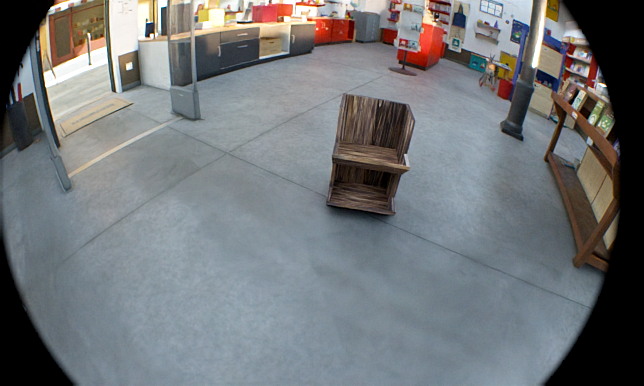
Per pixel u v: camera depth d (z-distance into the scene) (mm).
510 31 5210
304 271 1001
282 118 2104
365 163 1054
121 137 1774
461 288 936
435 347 738
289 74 3234
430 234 1187
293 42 3968
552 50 2875
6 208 973
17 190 1134
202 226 1143
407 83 3415
